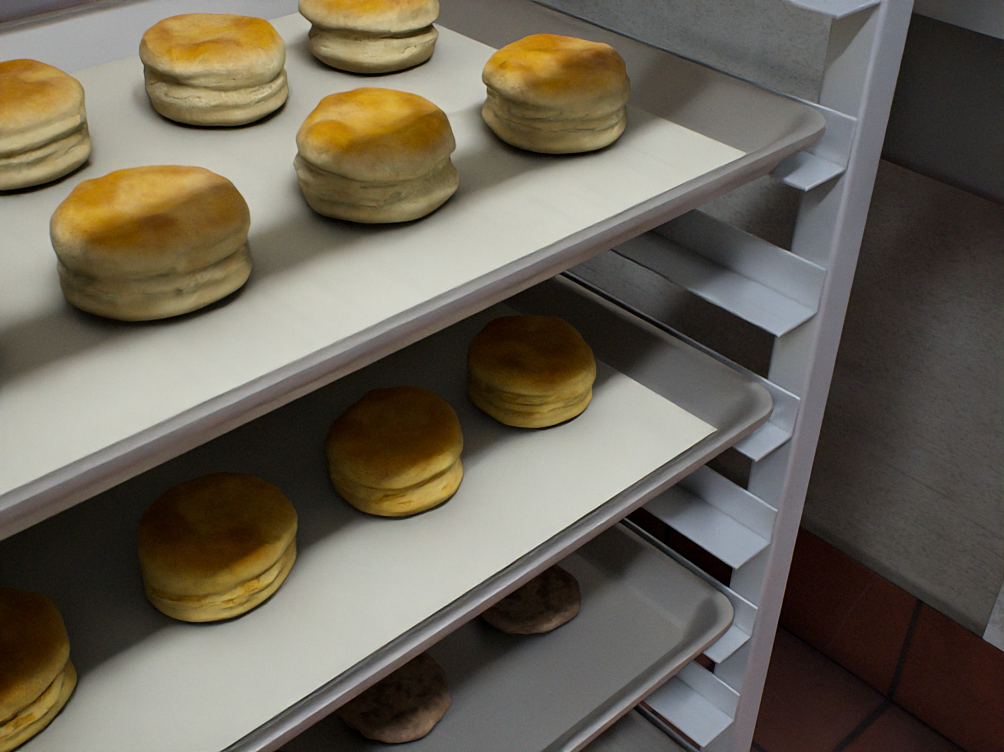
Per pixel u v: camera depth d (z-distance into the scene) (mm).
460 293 409
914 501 1190
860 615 1300
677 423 636
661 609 741
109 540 556
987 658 1195
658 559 745
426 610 526
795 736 1277
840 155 549
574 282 710
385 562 549
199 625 516
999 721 1215
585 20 631
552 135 527
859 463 1223
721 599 717
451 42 650
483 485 593
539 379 608
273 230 481
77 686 488
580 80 520
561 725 670
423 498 565
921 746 1270
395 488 551
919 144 634
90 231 408
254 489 531
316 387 401
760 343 1258
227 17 574
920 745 1271
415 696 667
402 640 487
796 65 1094
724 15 1130
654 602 745
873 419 1187
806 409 632
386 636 513
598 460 610
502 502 583
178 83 542
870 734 1281
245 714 479
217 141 545
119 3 627
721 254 625
